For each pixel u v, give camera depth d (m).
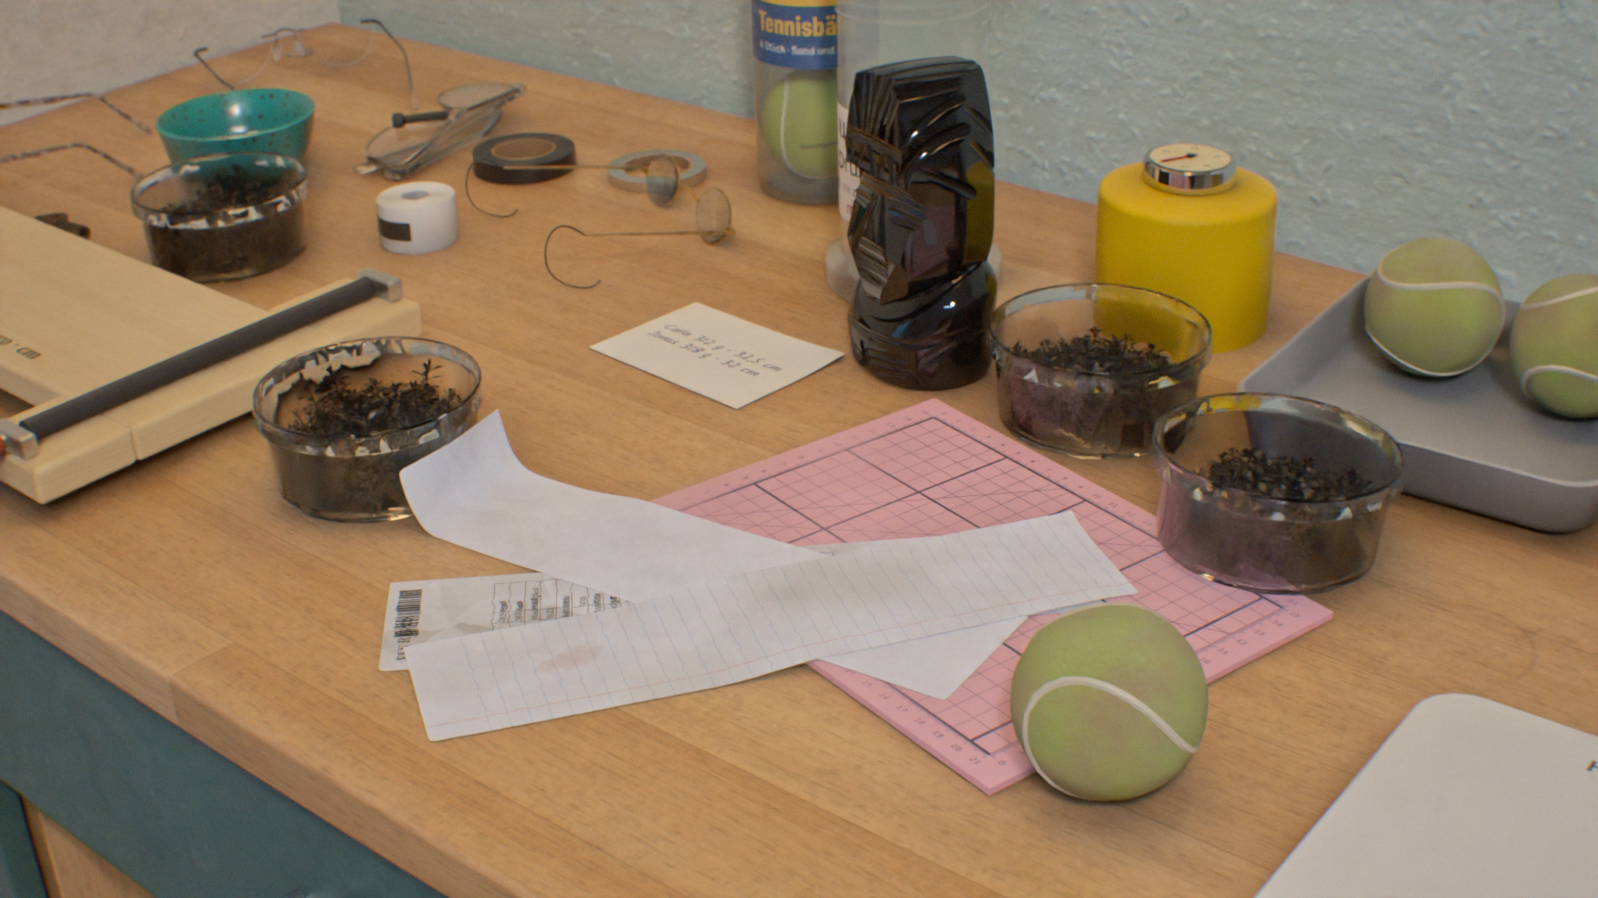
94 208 1.215
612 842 0.661
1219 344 0.982
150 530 0.854
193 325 0.983
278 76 1.449
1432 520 0.833
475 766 0.700
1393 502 0.847
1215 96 1.108
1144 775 0.644
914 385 0.952
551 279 1.088
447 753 0.707
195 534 0.850
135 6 1.446
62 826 1.012
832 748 0.704
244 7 1.522
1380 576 0.795
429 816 0.675
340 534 0.847
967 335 0.944
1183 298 0.970
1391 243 1.070
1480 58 0.996
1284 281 1.062
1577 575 0.790
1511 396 0.921
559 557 0.824
